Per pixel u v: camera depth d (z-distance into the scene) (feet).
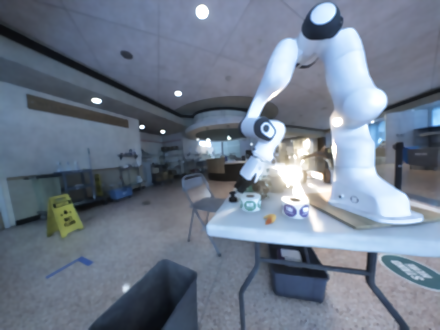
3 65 5.195
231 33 6.919
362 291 2.279
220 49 8.031
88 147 10.077
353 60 1.134
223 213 1.534
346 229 0.961
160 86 11.607
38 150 7.358
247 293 2.548
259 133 1.580
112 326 1.395
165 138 25.821
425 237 0.758
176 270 2.104
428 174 10.261
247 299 2.426
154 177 21.549
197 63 9.159
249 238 1.145
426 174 10.329
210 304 2.384
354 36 1.124
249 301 2.384
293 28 6.736
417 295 2.056
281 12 5.862
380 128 24.850
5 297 2.510
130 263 3.563
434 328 1.623
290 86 13.335
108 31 5.979
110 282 2.935
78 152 9.405
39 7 4.522
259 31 6.876
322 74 11.246
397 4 5.425
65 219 5.258
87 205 9.651
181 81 11.222
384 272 2.576
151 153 22.472
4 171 6.101
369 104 0.966
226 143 38.795
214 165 17.191
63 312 2.249
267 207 1.589
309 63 1.556
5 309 2.267
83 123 9.760
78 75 7.498
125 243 4.555
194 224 5.832
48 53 6.105
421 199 5.768
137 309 1.691
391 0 5.267
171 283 2.182
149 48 7.367
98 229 5.683
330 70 1.302
